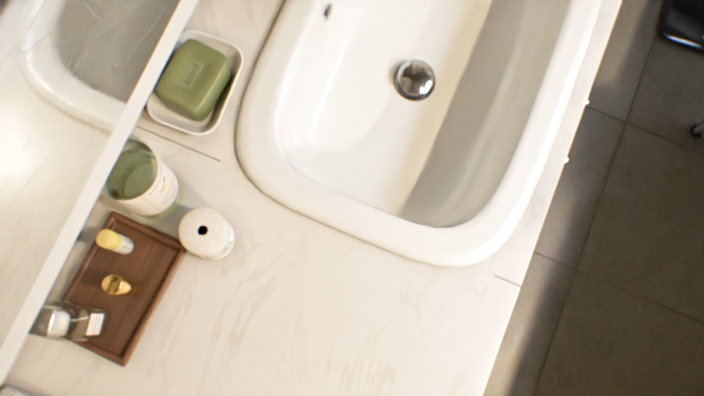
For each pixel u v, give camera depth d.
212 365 0.687
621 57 1.737
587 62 0.785
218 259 0.703
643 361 1.585
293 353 0.695
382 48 0.916
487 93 0.908
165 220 0.713
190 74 0.696
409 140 0.893
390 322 0.709
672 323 1.608
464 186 0.865
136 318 0.683
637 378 1.576
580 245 1.629
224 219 0.649
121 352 0.676
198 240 0.642
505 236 0.727
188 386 0.681
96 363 0.679
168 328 0.691
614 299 1.610
